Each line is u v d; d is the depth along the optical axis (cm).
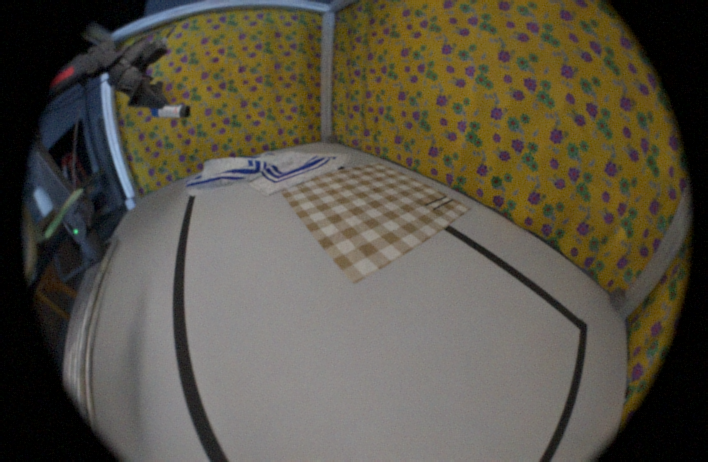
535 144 26.4
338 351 15.9
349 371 14.3
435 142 47.3
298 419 9.9
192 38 26.7
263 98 60.0
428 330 17.7
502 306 19.1
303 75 64.1
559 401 6.0
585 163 17.8
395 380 13.5
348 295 21.5
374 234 30.9
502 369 12.4
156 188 46.7
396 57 43.5
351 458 7.2
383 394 12.4
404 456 7.1
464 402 10.6
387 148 63.7
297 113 73.1
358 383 13.3
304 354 15.3
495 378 11.9
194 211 34.9
